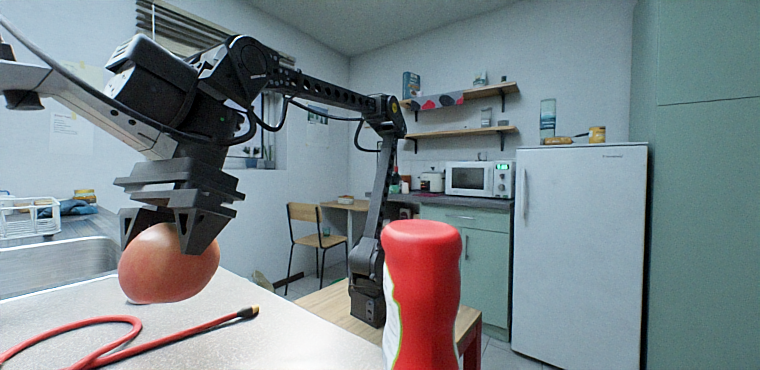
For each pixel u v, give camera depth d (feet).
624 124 5.528
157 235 0.789
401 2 6.746
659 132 3.905
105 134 4.745
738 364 3.502
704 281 3.667
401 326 0.498
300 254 8.396
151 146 0.799
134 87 0.747
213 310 1.128
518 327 4.907
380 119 2.134
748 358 3.453
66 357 0.840
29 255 1.991
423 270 0.467
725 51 3.531
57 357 0.840
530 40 6.521
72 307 1.138
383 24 7.776
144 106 0.780
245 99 0.997
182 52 5.505
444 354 0.481
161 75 0.802
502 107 6.873
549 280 4.608
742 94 3.453
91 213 3.348
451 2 6.722
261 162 7.955
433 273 0.465
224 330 0.990
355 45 9.113
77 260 2.186
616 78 5.593
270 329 0.999
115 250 2.107
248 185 6.943
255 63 1.030
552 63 6.259
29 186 4.079
